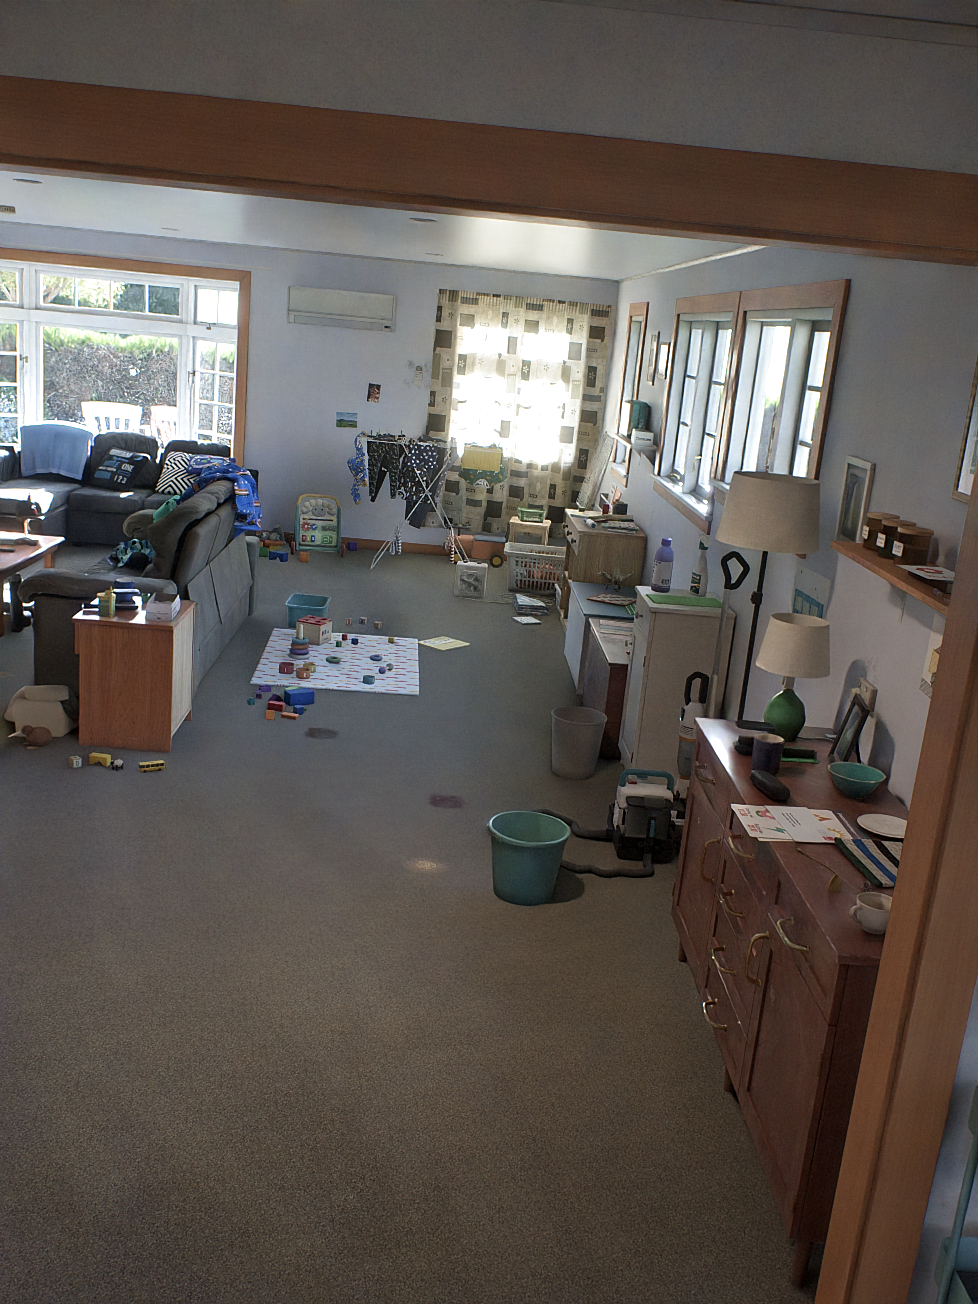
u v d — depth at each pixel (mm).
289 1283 2570
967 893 2049
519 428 10382
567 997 3779
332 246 9079
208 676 6659
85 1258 2585
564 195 1747
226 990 3641
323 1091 3213
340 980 3754
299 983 3716
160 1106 3092
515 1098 3259
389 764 5604
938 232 1772
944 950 2076
